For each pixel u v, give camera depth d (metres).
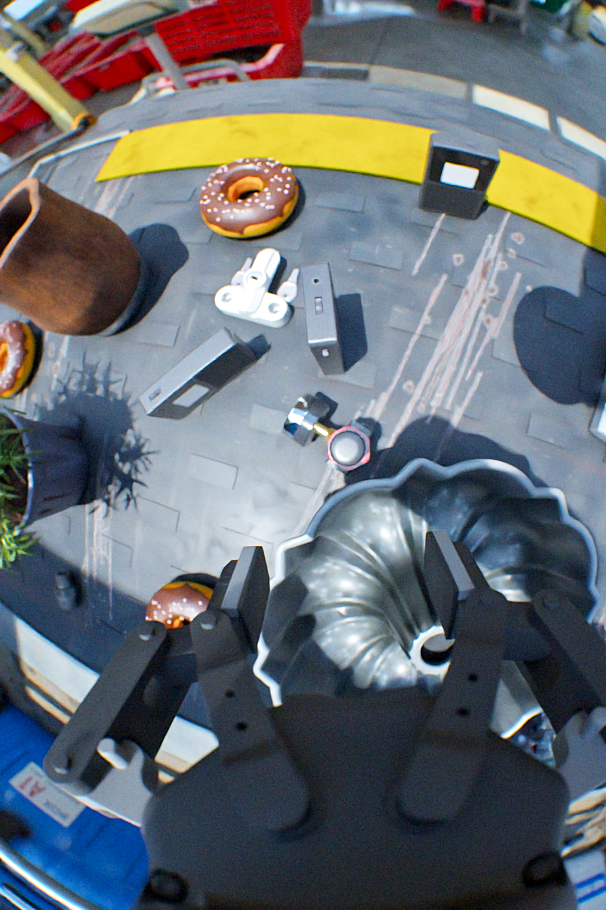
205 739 0.346
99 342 0.346
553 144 0.274
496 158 0.185
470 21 0.801
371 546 0.298
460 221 0.284
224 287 0.320
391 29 0.907
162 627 0.089
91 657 0.367
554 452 0.281
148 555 0.343
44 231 0.173
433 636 0.222
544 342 0.278
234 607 0.098
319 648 0.300
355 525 0.296
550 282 0.273
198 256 0.325
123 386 0.340
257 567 0.122
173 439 0.334
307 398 0.275
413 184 0.289
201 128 0.315
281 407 0.317
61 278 0.217
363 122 0.286
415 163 0.281
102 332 0.319
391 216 0.295
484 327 0.287
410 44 0.906
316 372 0.311
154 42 0.382
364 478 0.308
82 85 1.050
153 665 0.078
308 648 0.290
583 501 0.276
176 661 0.085
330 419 0.311
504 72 0.841
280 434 0.317
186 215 0.326
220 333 0.259
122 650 0.080
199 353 0.262
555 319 0.274
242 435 0.323
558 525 0.205
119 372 0.342
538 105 0.839
